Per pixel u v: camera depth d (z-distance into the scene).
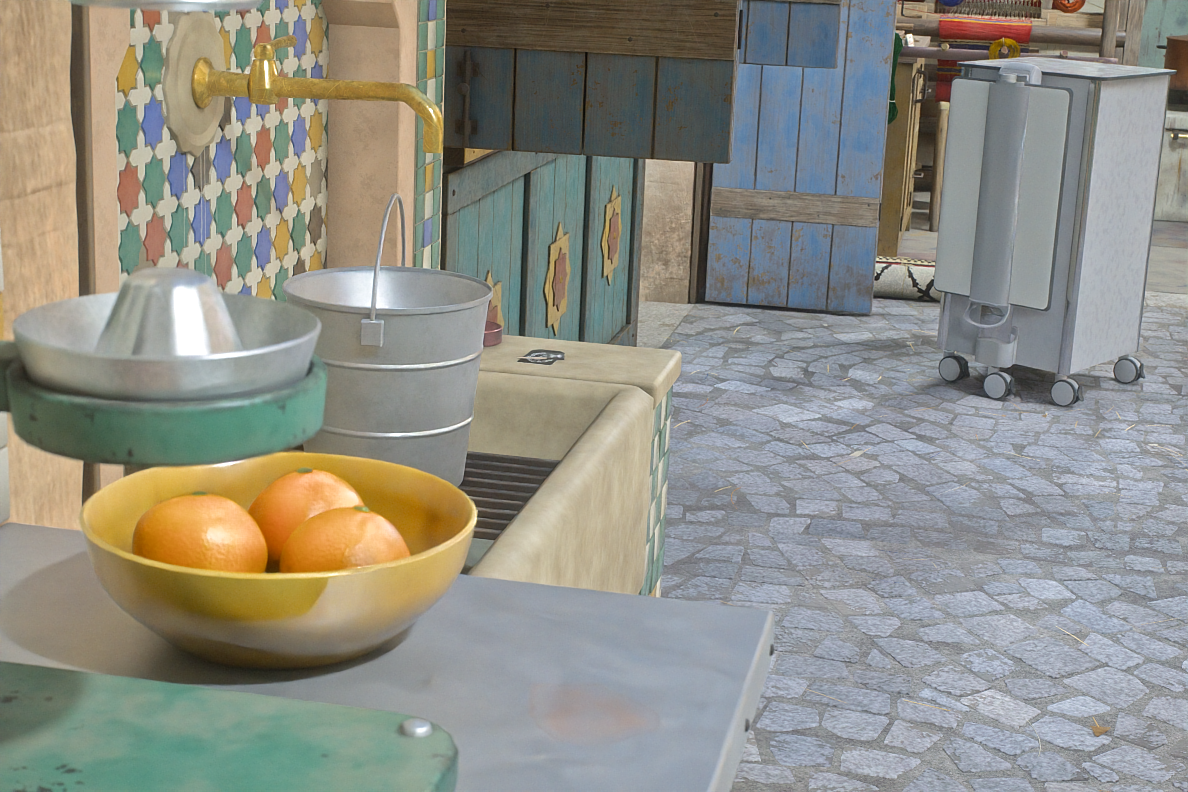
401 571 0.976
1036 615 3.559
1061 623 3.520
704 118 2.937
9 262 1.213
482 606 1.113
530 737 0.943
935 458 4.540
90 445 0.742
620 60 2.930
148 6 0.723
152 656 1.020
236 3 0.740
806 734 3.005
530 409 2.595
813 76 5.899
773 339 5.704
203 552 1.013
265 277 2.442
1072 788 2.856
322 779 0.841
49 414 0.747
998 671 3.283
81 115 1.297
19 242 1.224
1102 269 5.080
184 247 2.184
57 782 0.827
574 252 4.233
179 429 0.740
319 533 1.009
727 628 1.096
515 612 1.106
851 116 5.908
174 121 2.106
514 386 2.599
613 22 2.915
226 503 1.039
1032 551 3.914
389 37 2.567
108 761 0.849
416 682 1.002
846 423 4.822
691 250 6.106
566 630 1.082
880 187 5.948
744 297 6.107
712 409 4.887
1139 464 4.570
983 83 4.949
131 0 0.722
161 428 0.738
